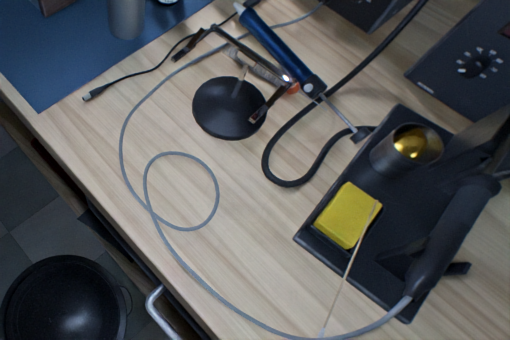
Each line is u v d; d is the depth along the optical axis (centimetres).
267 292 33.4
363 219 32.8
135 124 40.4
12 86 42.3
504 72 34.6
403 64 43.7
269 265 34.3
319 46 44.8
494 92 36.0
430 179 36.1
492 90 36.1
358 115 40.9
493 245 35.2
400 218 34.6
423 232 34.1
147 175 38.0
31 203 134.1
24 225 130.8
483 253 34.9
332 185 36.1
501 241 35.3
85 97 41.0
